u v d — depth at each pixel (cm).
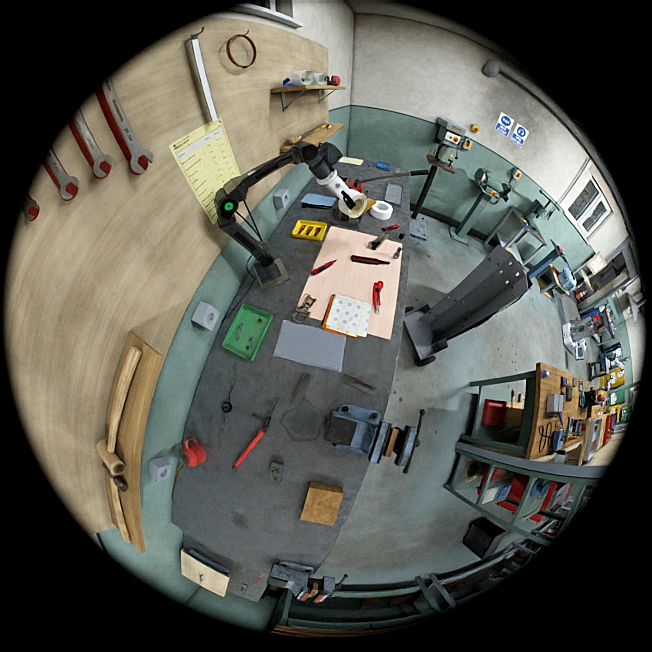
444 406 134.3
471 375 143.3
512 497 46.7
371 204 68.1
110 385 22.5
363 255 83.9
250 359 63.4
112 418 17.7
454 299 109.7
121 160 12.1
